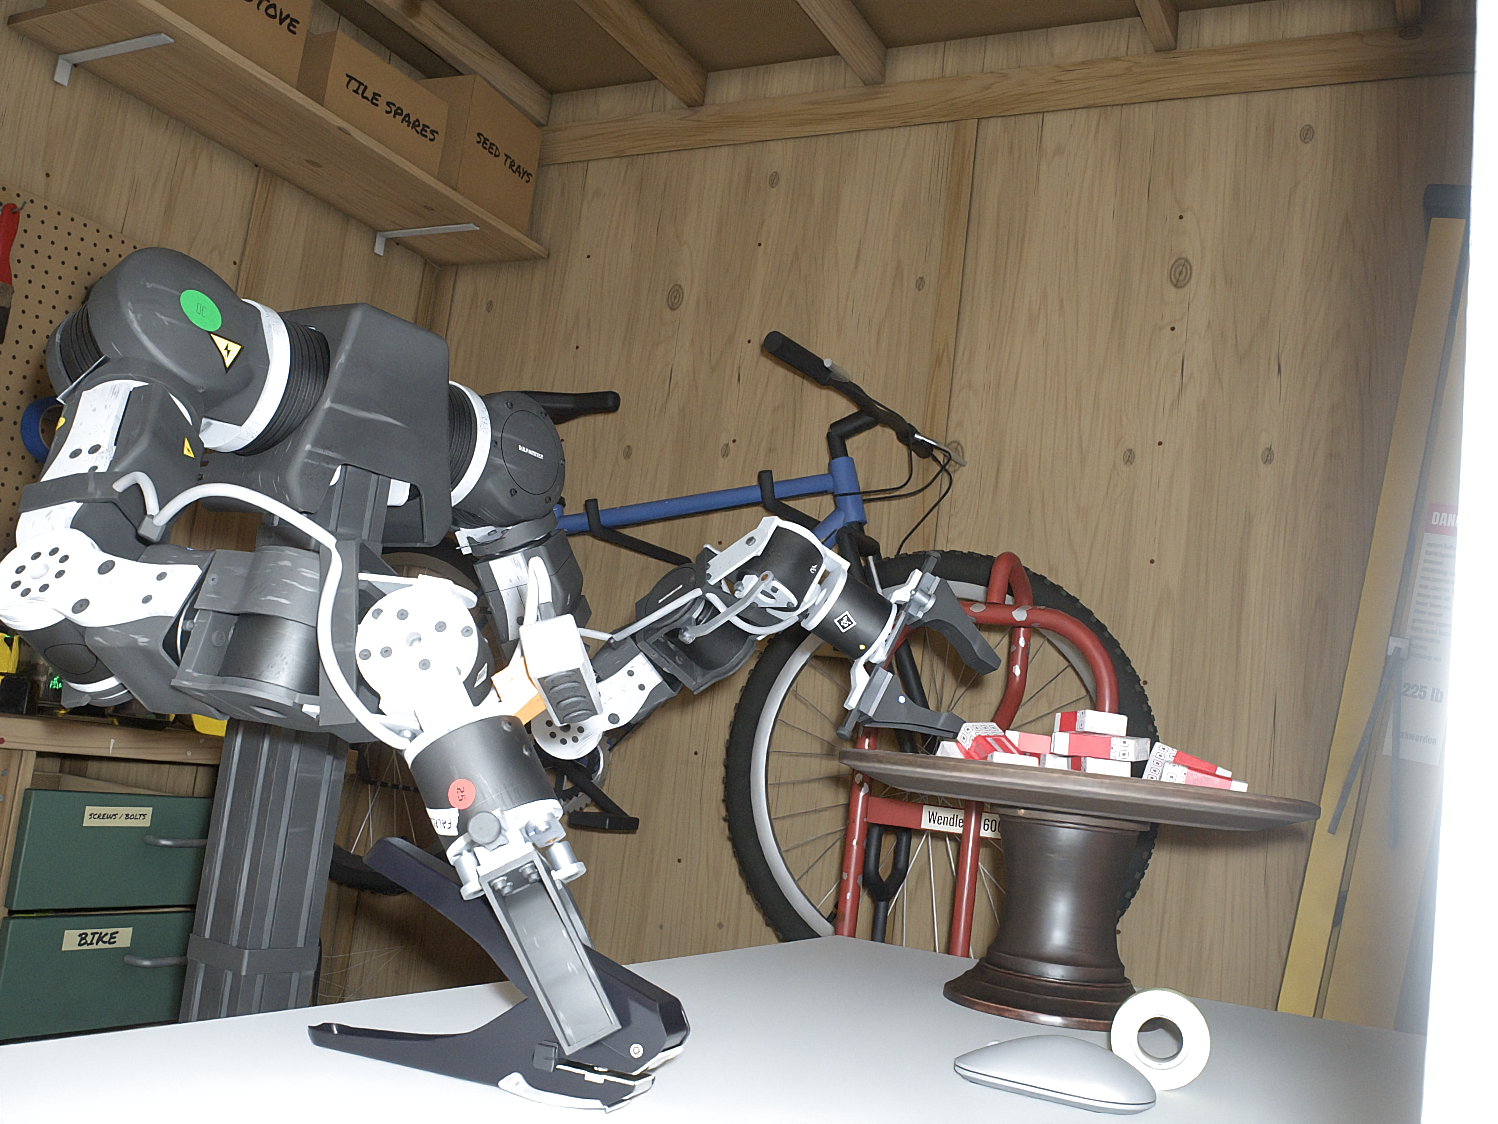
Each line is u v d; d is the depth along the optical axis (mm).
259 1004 929
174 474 806
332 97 2447
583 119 3024
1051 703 2330
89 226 2309
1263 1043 996
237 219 2621
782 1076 713
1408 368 1661
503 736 638
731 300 2764
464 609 653
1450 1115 160
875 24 2624
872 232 2648
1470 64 2200
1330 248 2256
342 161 2587
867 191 2669
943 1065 789
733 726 2189
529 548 1128
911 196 2624
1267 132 2337
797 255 2714
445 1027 728
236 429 908
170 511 700
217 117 2450
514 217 2937
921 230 2602
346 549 672
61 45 2230
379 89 2543
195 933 948
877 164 2670
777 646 2173
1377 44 2273
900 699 1110
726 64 2850
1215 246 2343
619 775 2683
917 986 1083
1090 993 992
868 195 2667
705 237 2820
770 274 2734
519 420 1108
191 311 858
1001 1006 985
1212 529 2262
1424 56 2235
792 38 2714
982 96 2588
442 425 1020
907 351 2569
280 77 2344
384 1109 560
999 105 2569
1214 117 2384
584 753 1151
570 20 2746
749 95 2836
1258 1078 857
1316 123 2302
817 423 2627
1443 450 1620
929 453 2461
